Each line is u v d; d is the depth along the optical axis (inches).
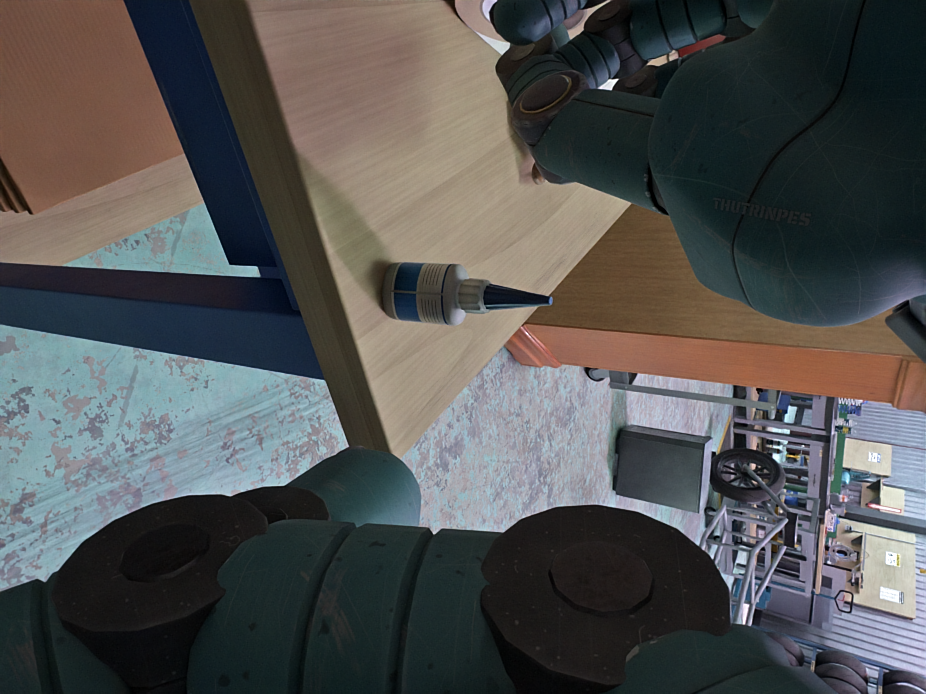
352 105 12.81
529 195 19.57
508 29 10.91
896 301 6.52
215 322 18.14
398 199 14.28
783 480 202.82
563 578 2.85
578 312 79.01
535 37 11.04
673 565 2.92
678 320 72.56
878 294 6.37
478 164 16.97
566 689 2.44
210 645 2.83
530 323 81.61
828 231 6.08
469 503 87.29
